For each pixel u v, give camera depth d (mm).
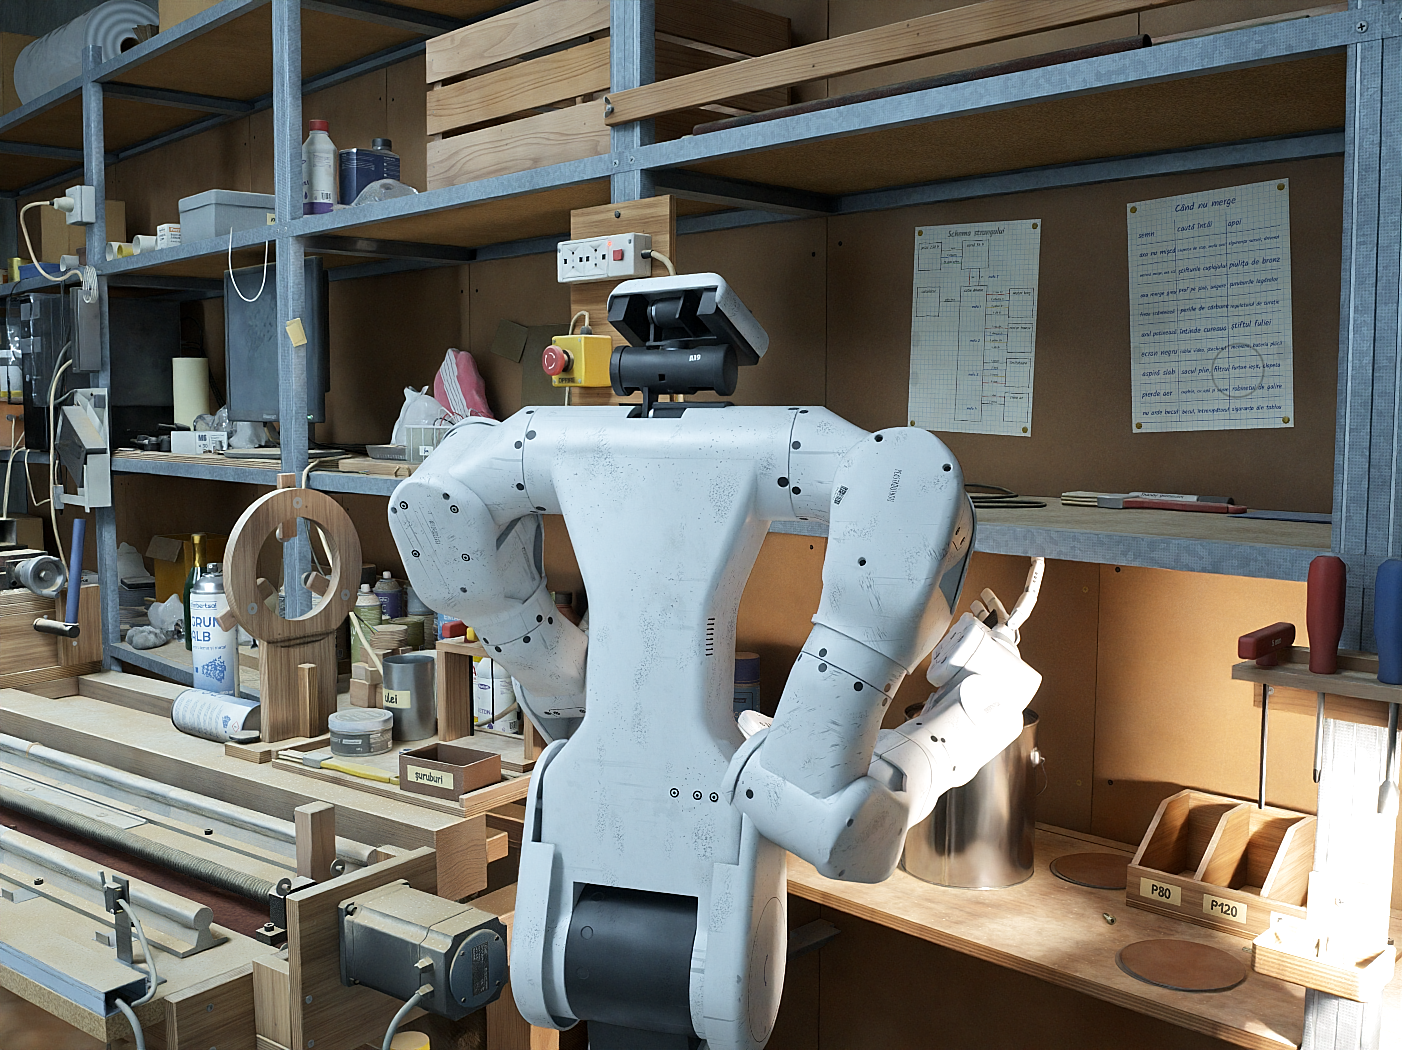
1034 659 1845
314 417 2623
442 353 2835
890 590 1051
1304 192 1538
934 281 1922
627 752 1162
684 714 1146
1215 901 1461
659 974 1130
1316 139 1525
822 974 2168
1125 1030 1777
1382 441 1106
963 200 1878
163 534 3964
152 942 1336
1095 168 1731
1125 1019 1776
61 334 3270
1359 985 1064
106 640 3229
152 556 3567
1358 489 1122
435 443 2305
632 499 1167
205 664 2104
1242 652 1100
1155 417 1692
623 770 1162
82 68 3123
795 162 1747
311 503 1842
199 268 3087
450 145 2123
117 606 3222
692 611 1147
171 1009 1217
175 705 2034
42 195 4553
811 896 1613
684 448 1155
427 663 1854
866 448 1086
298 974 1240
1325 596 1079
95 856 1605
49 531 4704
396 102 2903
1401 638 1036
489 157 2050
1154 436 1696
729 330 1185
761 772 1114
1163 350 1678
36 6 4589
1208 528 1366
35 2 4594
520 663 1353
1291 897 1481
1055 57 1321
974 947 1444
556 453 1193
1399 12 1069
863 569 1061
